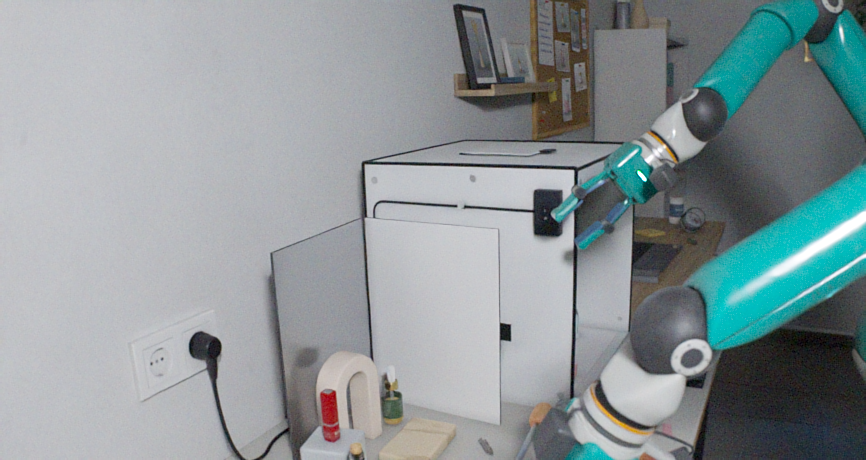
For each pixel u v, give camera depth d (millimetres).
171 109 885
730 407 2635
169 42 869
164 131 878
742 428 2464
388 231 1113
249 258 1048
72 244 766
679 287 511
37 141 712
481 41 1681
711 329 473
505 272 1113
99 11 766
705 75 900
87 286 788
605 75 2666
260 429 1095
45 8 701
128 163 830
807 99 2972
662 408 496
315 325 1024
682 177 3154
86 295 788
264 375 1097
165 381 896
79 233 773
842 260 451
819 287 458
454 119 1640
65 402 766
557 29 2252
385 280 1138
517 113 2004
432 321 1108
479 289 1050
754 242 482
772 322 470
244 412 1059
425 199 1154
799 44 2933
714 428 2483
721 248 3314
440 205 1135
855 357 923
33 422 726
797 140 3034
